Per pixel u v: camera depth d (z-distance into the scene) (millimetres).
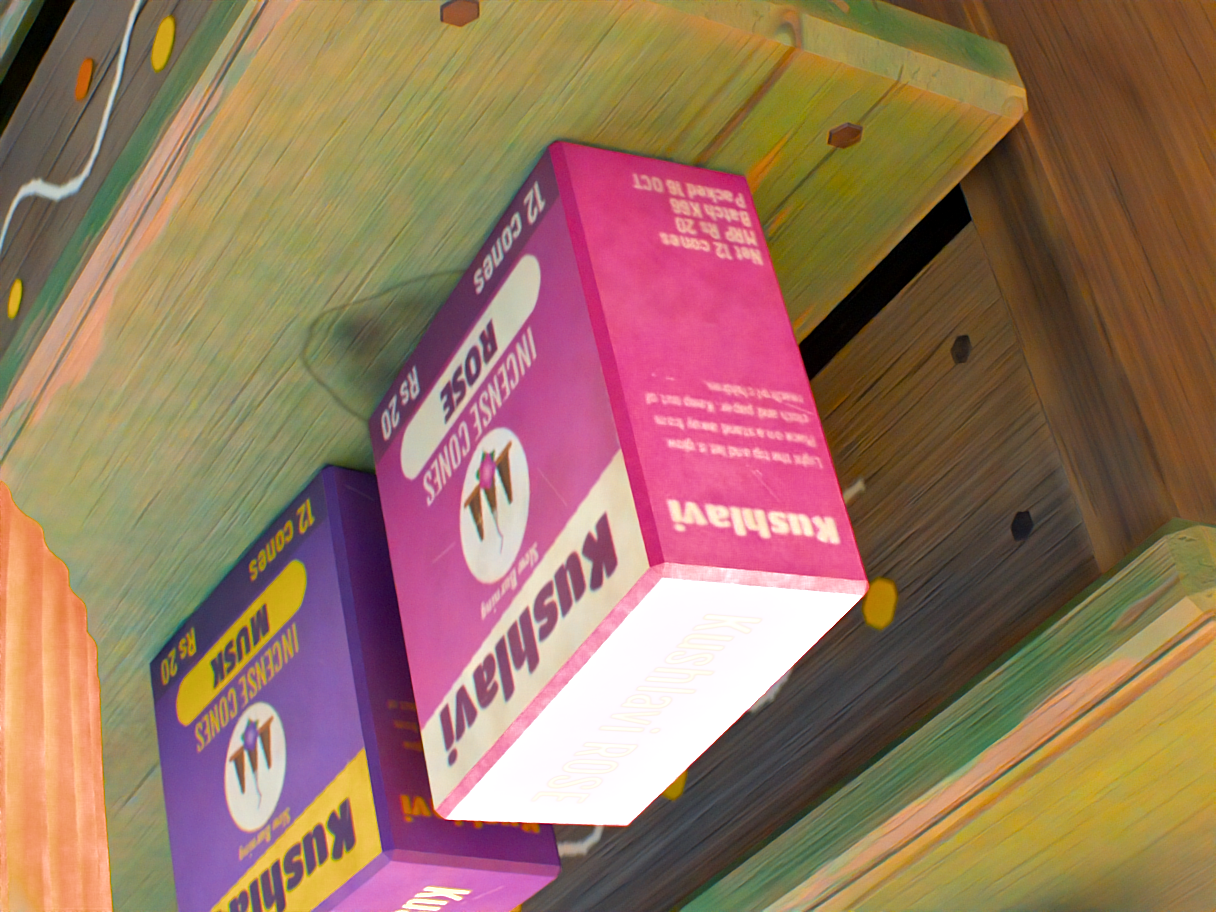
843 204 291
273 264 279
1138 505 259
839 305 456
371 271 284
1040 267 280
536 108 264
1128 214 289
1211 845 303
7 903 88
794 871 292
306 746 305
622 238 263
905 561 298
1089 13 318
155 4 300
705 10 257
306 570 315
